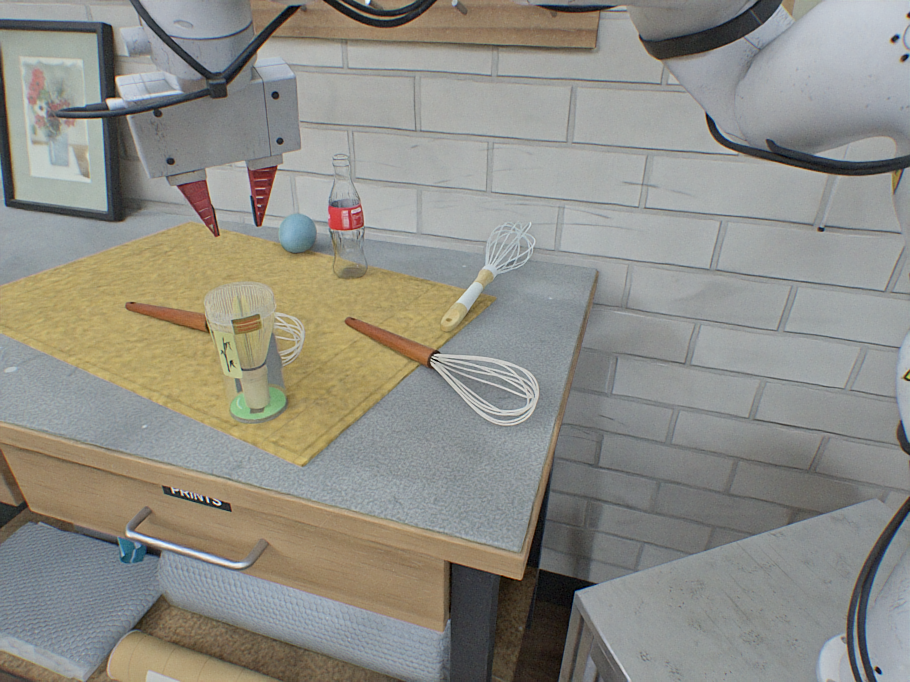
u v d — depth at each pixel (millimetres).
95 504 661
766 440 1039
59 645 1042
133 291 848
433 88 917
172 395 633
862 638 455
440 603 561
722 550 673
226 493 542
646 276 961
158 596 1132
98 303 815
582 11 514
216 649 1076
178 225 1087
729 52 429
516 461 557
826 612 606
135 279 883
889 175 795
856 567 655
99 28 1011
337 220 843
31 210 1162
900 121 326
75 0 1025
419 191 1007
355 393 641
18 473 678
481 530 485
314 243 1030
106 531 683
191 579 1001
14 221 1106
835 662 550
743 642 577
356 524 508
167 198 1172
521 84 877
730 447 1067
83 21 1017
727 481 1103
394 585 569
